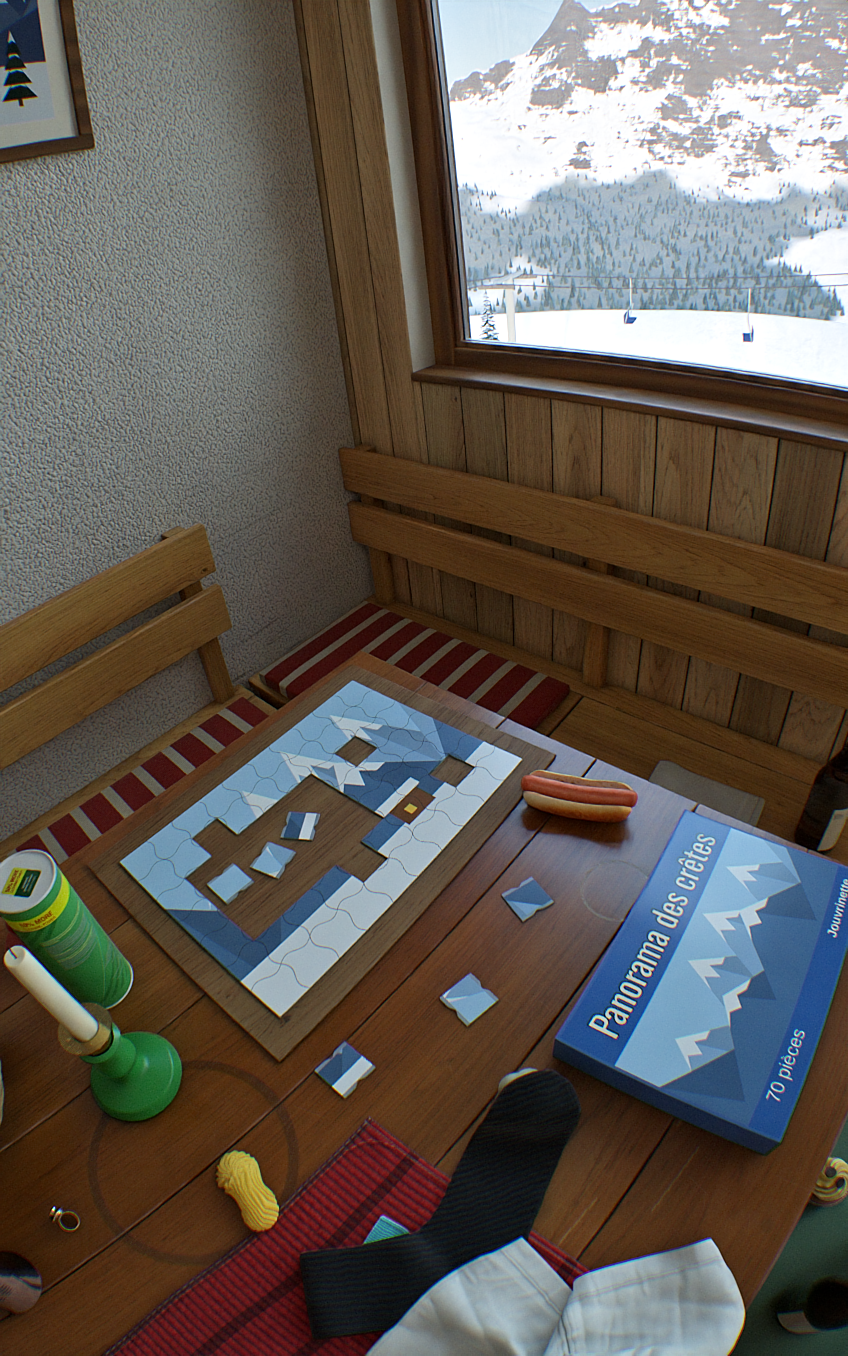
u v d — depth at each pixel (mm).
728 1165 368
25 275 899
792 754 1072
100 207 952
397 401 1375
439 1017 526
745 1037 421
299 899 645
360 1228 367
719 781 1054
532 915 605
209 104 1025
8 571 1008
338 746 839
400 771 791
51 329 957
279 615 1495
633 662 1253
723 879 553
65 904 492
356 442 1518
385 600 1656
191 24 941
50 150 845
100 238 970
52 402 994
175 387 1157
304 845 710
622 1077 422
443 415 1309
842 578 852
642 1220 346
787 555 906
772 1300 391
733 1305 263
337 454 1500
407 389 1342
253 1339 287
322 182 1234
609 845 665
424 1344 281
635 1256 322
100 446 1079
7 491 975
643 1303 286
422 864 670
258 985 561
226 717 1298
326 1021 532
